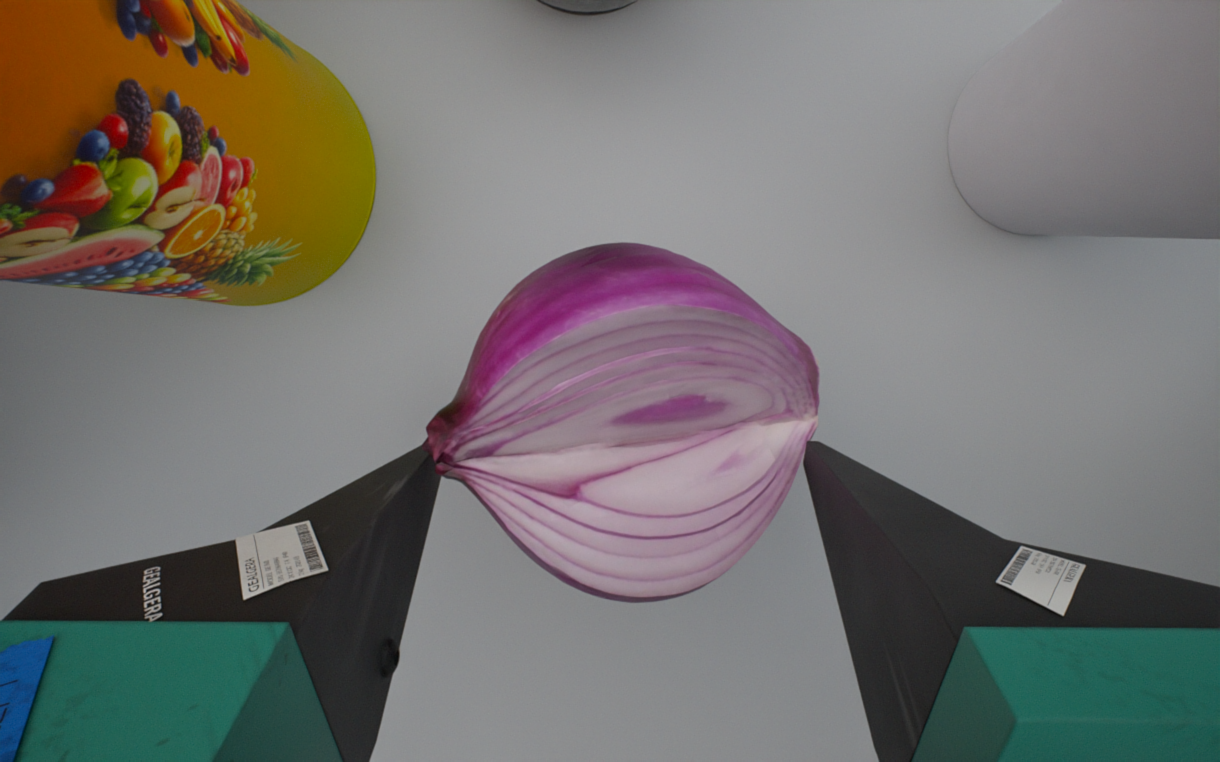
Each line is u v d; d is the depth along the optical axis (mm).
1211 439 216
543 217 194
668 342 111
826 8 192
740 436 134
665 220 197
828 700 219
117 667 68
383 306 195
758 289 201
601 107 191
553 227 195
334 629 84
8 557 197
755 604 213
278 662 71
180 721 63
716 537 123
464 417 114
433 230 193
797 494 210
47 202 92
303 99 148
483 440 117
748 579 212
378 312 195
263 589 80
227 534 200
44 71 81
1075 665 67
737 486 128
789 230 199
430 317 196
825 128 196
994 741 66
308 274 180
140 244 115
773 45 192
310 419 198
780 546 211
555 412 117
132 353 192
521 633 210
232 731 63
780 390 129
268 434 197
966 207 201
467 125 190
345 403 198
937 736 78
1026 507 215
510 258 195
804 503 210
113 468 196
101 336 191
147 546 199
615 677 214
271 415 197
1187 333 211
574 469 123
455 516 204
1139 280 208
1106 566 84
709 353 115
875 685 96
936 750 78
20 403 192
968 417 210
